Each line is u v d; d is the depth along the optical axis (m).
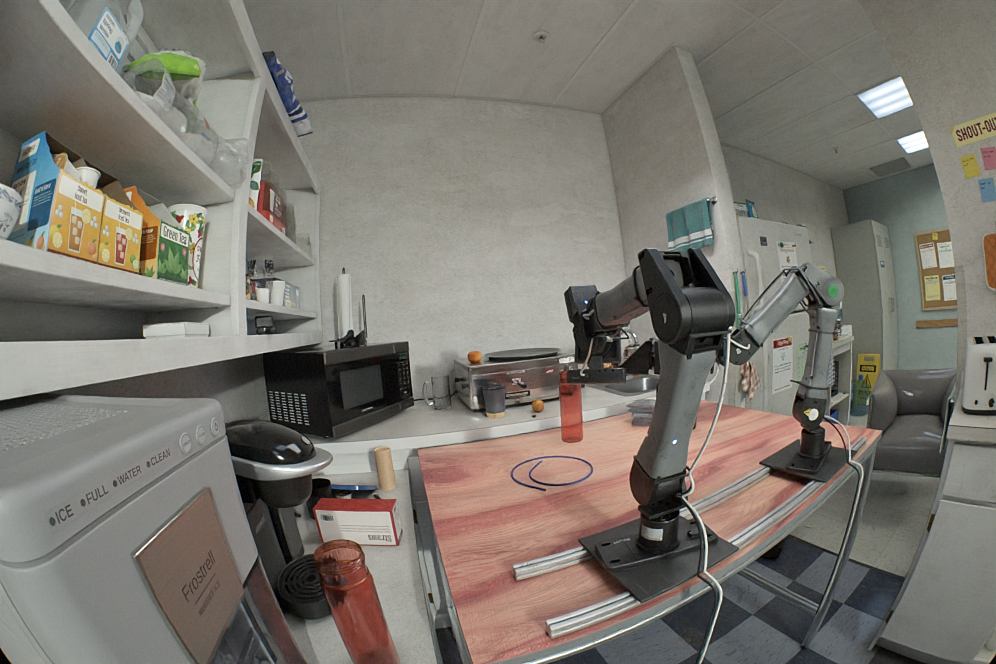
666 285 0.387
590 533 0.573
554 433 1.206
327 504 0.710
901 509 0.965
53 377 0.168
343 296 1.506
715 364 1.488
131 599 0.072
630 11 1.227
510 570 0.488
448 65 1.626
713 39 1.328
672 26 1.290
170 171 0.503
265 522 0.500
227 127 0.729
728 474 0.687
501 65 1.664
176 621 0.093
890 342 2.525
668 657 0.821
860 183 2.942
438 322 1.850
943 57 0.349
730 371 1.396
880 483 1.300
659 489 0.449
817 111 1.756
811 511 0.483
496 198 1.969
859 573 0.771
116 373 0.284
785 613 0.803
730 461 0.750
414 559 0.645
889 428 1.197
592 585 0.426
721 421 1.054
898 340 2.640
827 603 0.578
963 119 0.377
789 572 1.030
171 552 0.120
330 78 1.557
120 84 0.245
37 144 0.167
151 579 0.092
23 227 0.167
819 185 3.045
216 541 0.174
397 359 1.502
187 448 0.177
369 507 0.711
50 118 0.188
